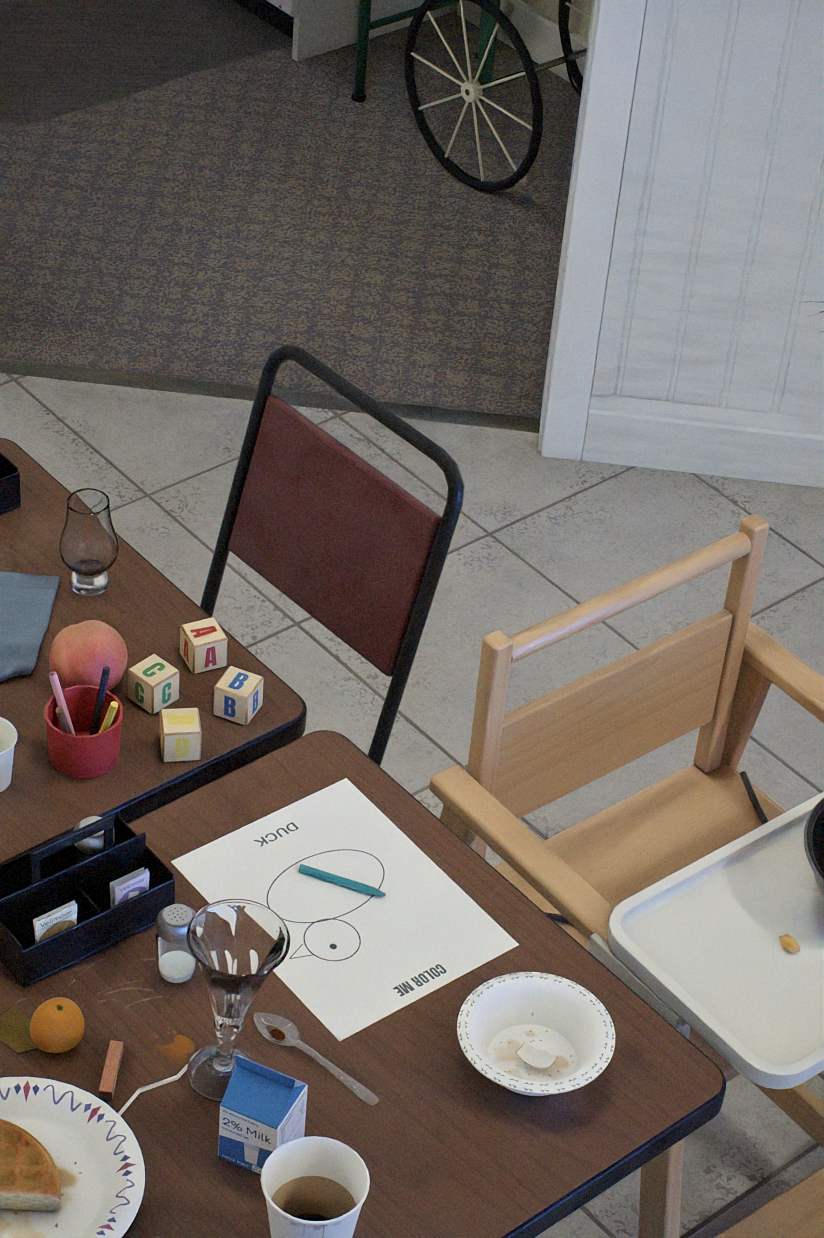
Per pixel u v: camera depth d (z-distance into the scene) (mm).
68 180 4913
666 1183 2589
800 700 2815
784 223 4019
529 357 4567
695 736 3826
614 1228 3121
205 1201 2193
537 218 4938
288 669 3870
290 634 3933
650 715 2816
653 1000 2449
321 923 2454
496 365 4539
